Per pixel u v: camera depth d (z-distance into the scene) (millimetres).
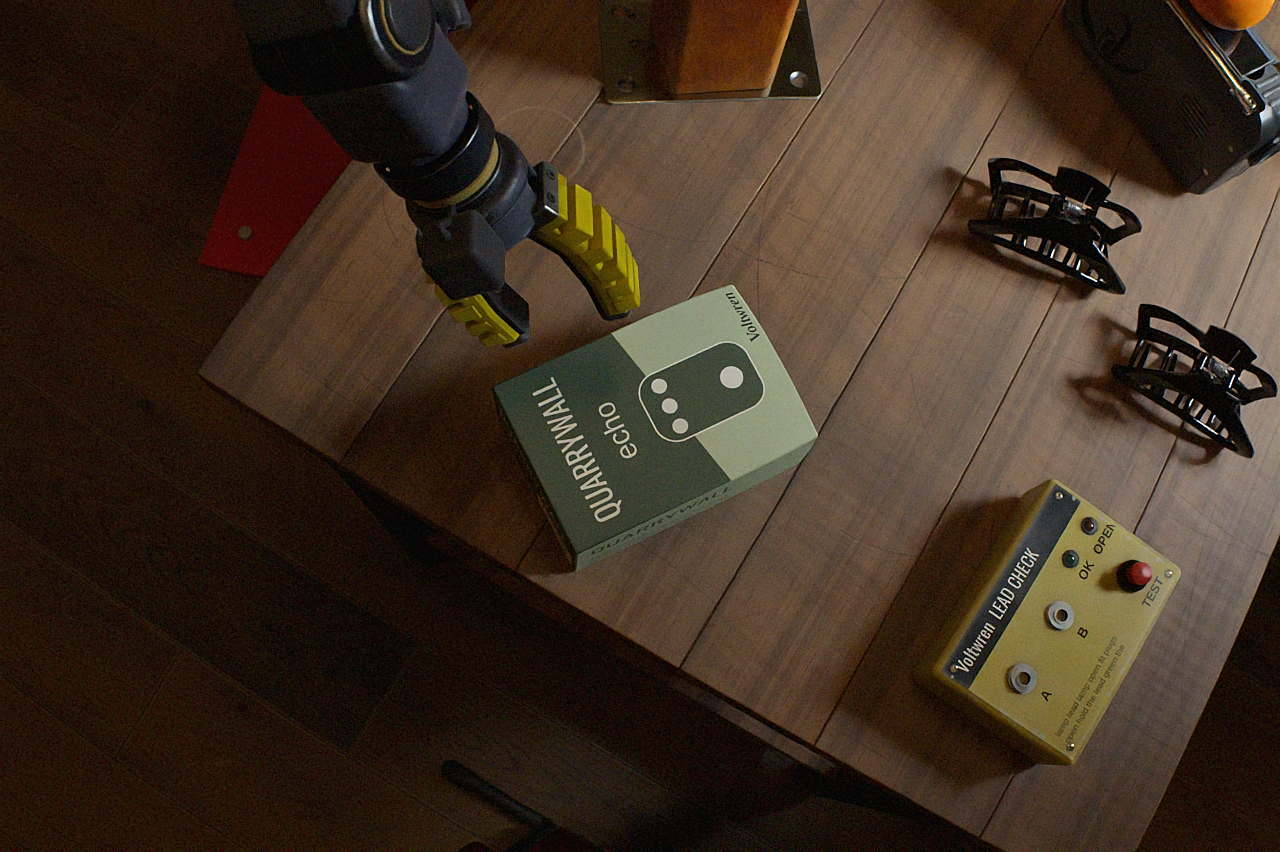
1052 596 619
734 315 620
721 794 1363
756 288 694
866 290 700
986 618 614
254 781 1320
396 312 673
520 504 654
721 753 1374
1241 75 645
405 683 1362
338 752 1337
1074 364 701
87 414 1401
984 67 744
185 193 1477
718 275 694
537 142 705
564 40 722
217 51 1528
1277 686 1446
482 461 658
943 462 680
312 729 1340
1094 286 704
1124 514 682
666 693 1385
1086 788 643
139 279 1446
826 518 666
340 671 1359
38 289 1431
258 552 1382
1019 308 706
